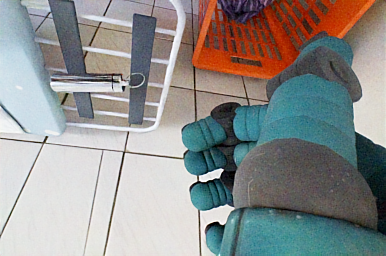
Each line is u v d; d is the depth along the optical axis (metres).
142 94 0.301
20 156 0.394
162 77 0.596
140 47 0.239
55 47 0.584
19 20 0.211
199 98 0.576
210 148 0.105
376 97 0.480
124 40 0.663
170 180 0.422
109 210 0.369
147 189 0.402
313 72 0.052
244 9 0.765
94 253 0.329
